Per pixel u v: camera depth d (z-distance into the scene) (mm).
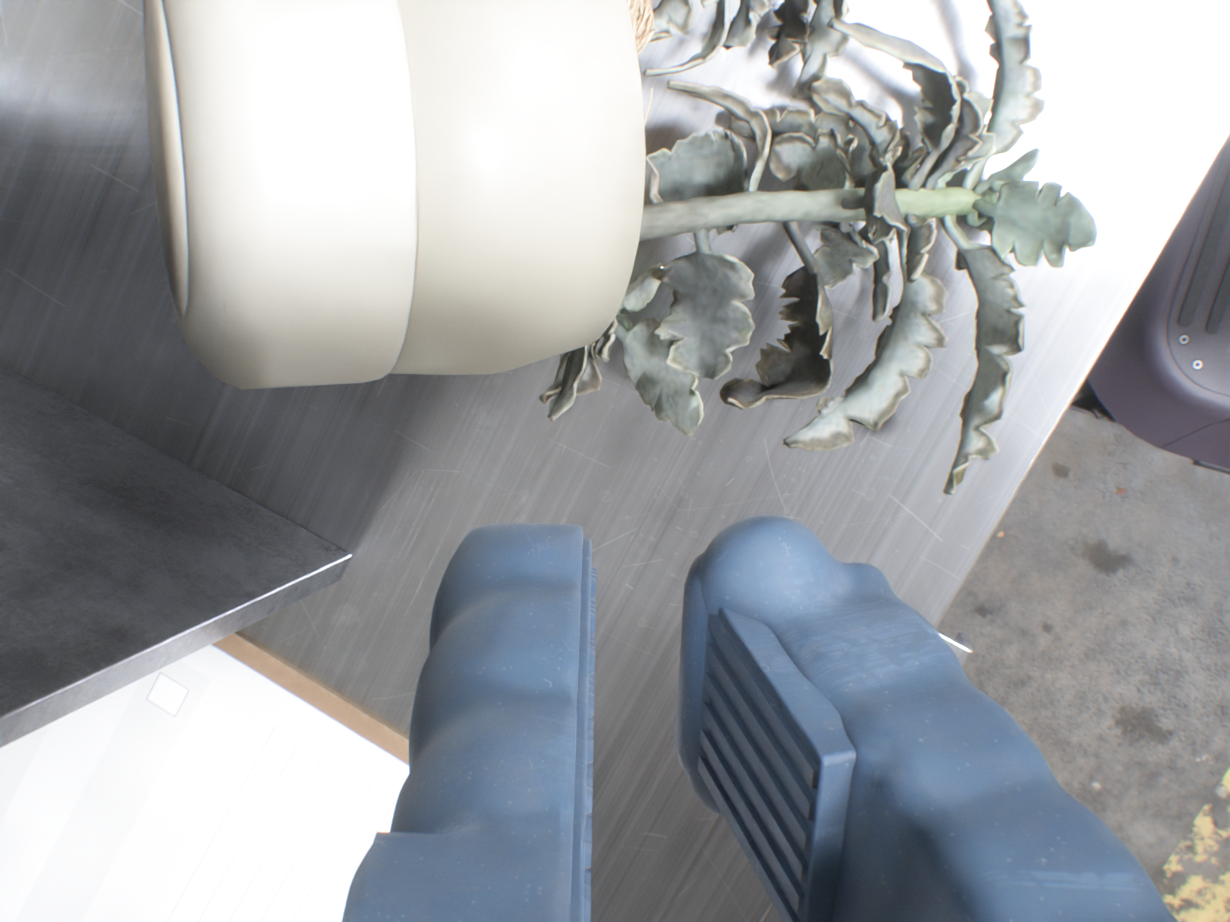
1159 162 492
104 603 436
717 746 203
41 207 552
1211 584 1401
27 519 460
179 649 446
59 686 385
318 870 582
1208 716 1425
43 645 399
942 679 182
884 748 169
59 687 385
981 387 474
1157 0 483
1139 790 1448
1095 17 487
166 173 419
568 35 388
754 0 470
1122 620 1420
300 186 367
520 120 381
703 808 558
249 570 503
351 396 548
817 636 187
